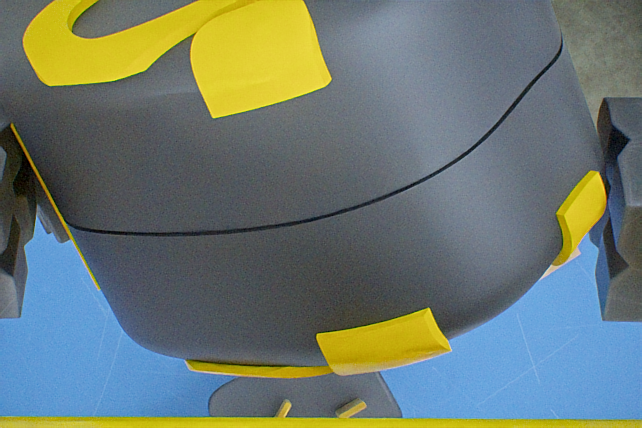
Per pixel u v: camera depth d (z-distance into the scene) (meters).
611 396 0.418
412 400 0.417
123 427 0.129
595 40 1.238
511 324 0.419
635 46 1.239
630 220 0.159
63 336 0.416
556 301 0.420
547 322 0.419
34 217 0.178
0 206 0.159
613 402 0.418
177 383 0.415
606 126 0.168
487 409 0.417
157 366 0.416
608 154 0.167
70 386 0.415
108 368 0.415
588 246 0.421
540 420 0.131
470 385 0.417
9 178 0.163
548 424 0.130
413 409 0.417
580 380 0.418
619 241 0.161
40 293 0.416
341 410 0.381
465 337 0.418
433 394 0.417
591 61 1.237
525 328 0.419
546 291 0.420
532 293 0.420
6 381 0.414
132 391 0.415
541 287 0.420
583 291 0.420
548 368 0.418
